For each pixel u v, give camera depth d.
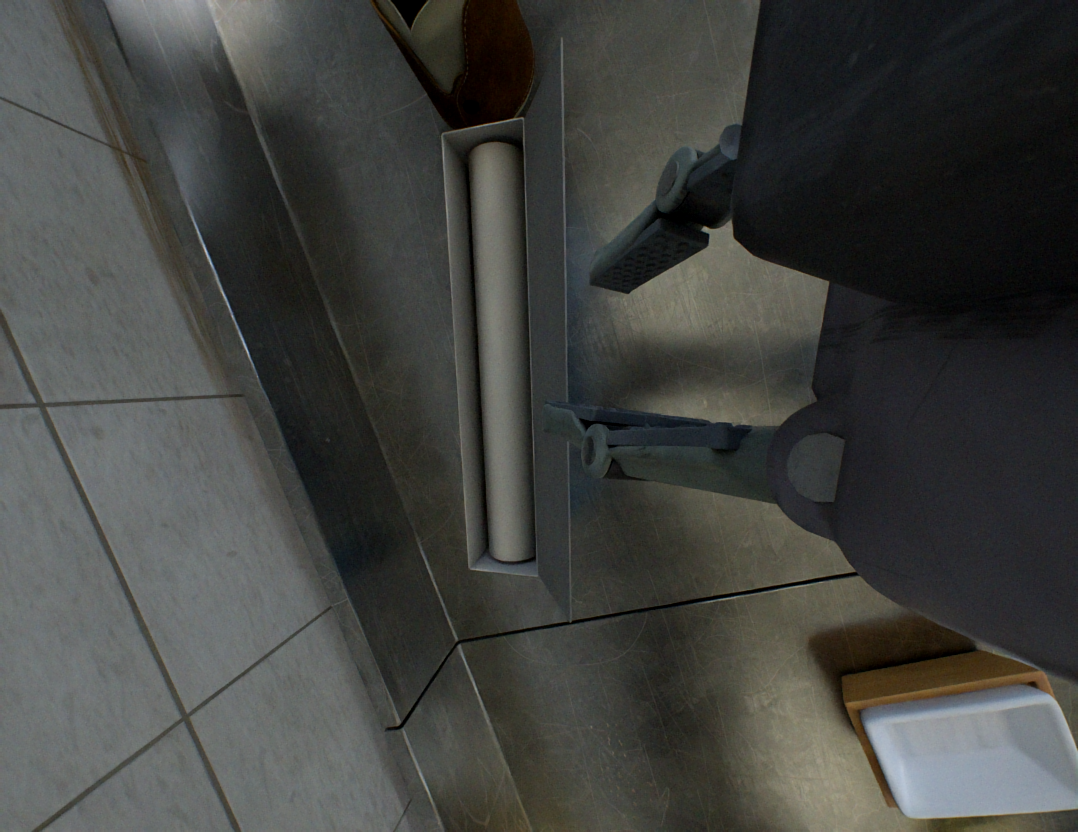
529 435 0.293
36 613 0.177
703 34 0.259
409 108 0.315
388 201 0.333
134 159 0.277
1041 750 0.249
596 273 0.136
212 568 0.246
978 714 0.264
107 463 0.215
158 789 0.195
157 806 0.193
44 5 0.255
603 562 0.340
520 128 0.246
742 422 0.293
